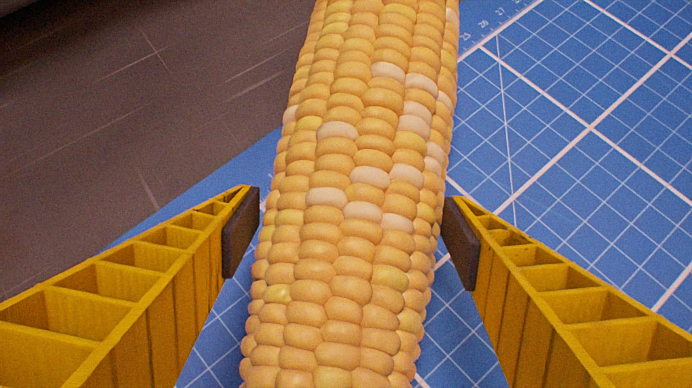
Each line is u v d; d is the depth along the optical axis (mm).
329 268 107
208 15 207
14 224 164
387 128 121
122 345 57
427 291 122
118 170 173
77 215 165
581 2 203
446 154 140
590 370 55
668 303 146
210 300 95
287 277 110
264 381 103
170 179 171
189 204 163
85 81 192
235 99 187
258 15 206
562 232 157
